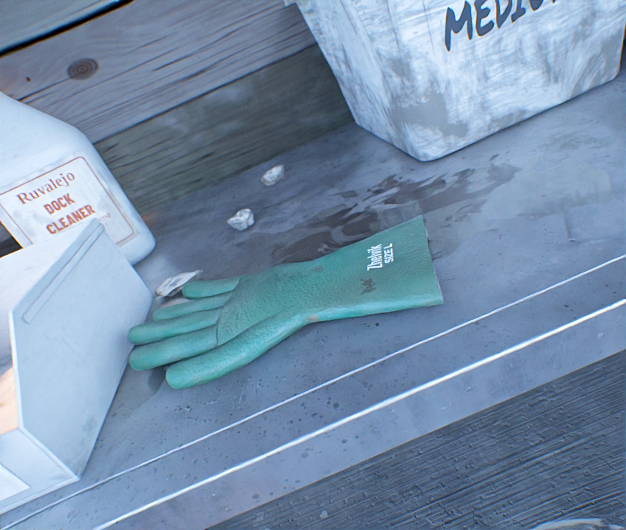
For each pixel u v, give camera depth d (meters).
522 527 0.427
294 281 0.376
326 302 0.339
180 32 0.815
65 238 0.471
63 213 0.577
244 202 0.699
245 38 0.836
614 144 0.411
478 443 0.514
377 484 0.519
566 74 0.520
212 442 0.288
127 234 0.623
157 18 0.800
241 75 0.862
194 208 0.778
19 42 0.785
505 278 0.314
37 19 0.774
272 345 0.337
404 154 0.603
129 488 0.282
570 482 0.444
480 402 0.275
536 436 0.495
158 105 0.860
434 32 0.467
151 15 0.796
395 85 0.498
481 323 0.286
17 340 0.303
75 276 0.393
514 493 0.454
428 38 0.469
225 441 0.285
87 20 0.963
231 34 0.830
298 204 0.600
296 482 0.278
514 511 0.441
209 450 0.284
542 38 0.493
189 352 0.365
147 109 0.860
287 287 0.369
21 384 0.291
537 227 0.350
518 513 0.438
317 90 0.897
